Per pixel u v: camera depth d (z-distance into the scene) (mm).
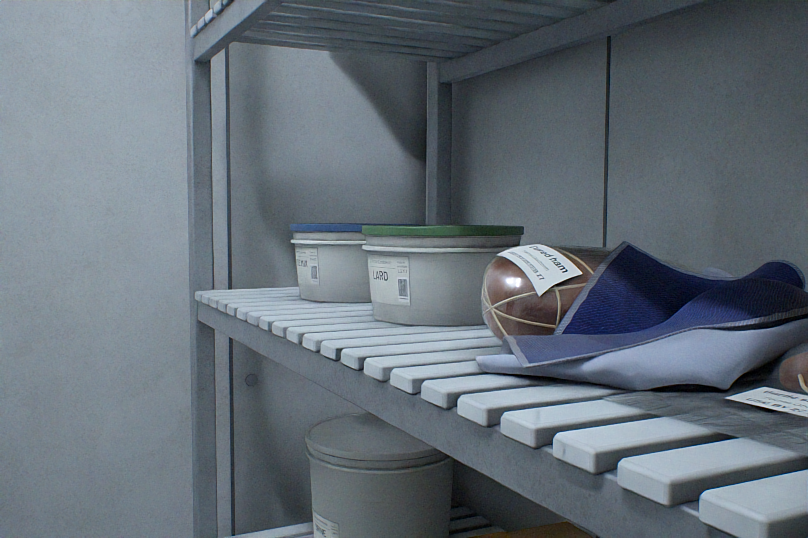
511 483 446
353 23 1063
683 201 929
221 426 1340
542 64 1164
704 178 900
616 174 1030
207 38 1070
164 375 1292
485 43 1172
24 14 1167
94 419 1249
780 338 484
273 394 1377
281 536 1220
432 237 776
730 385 467
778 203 815
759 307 523
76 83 1204
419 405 545
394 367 591
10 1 1157
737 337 474
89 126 1216
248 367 1354
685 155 925
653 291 604
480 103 1318
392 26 1069
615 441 386
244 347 1348
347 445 1046
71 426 1234
